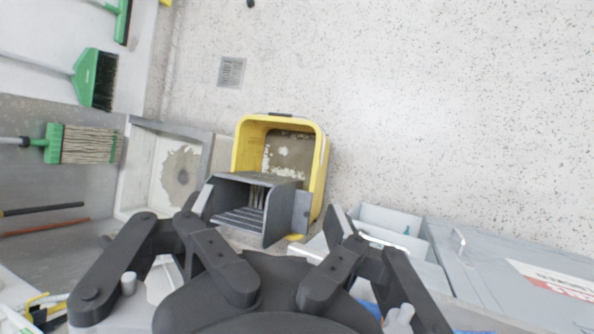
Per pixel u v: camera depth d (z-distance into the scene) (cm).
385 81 125.0
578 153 99.9
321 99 136.6
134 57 151.6
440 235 79.9
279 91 145.2
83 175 140.2
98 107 134.9
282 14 144.0
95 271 9.9
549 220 103.3
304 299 9.9
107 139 138.8
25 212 95.2
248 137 119.7
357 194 130.5
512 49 106.9
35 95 115.9
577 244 100.3
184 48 169.6
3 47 104.0
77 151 128.6
